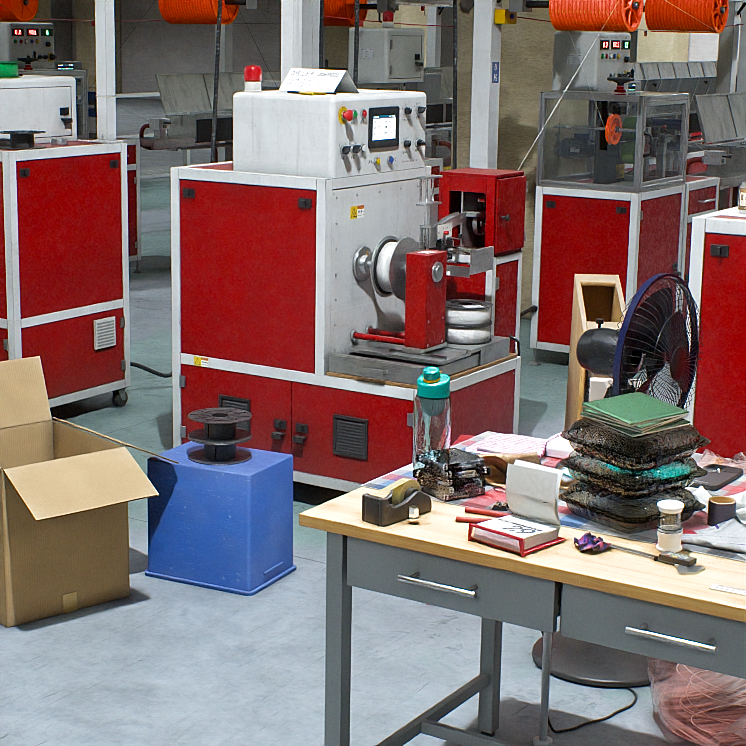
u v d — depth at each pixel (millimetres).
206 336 5829
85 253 6808
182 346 5900
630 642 2849
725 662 2755
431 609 4736
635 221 7750
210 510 4835
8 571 4496
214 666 4288
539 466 3041
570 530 3085
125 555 4759
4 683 4151
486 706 3869
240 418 4892
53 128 6895
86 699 4062
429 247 5738
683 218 8287
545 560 2909
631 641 2848
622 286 7850
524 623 2964
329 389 5569
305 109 5464
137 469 4631
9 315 6502
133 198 10844
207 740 3842
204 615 4657
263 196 5579
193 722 3940
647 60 28583
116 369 7078
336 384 5546
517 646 4463
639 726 3959
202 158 20425
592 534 3063
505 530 2974
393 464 5477
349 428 5549
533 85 9211
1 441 4892
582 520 3144
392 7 9055
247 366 5747
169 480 4884
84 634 4495
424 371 3372
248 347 5732
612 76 8196
